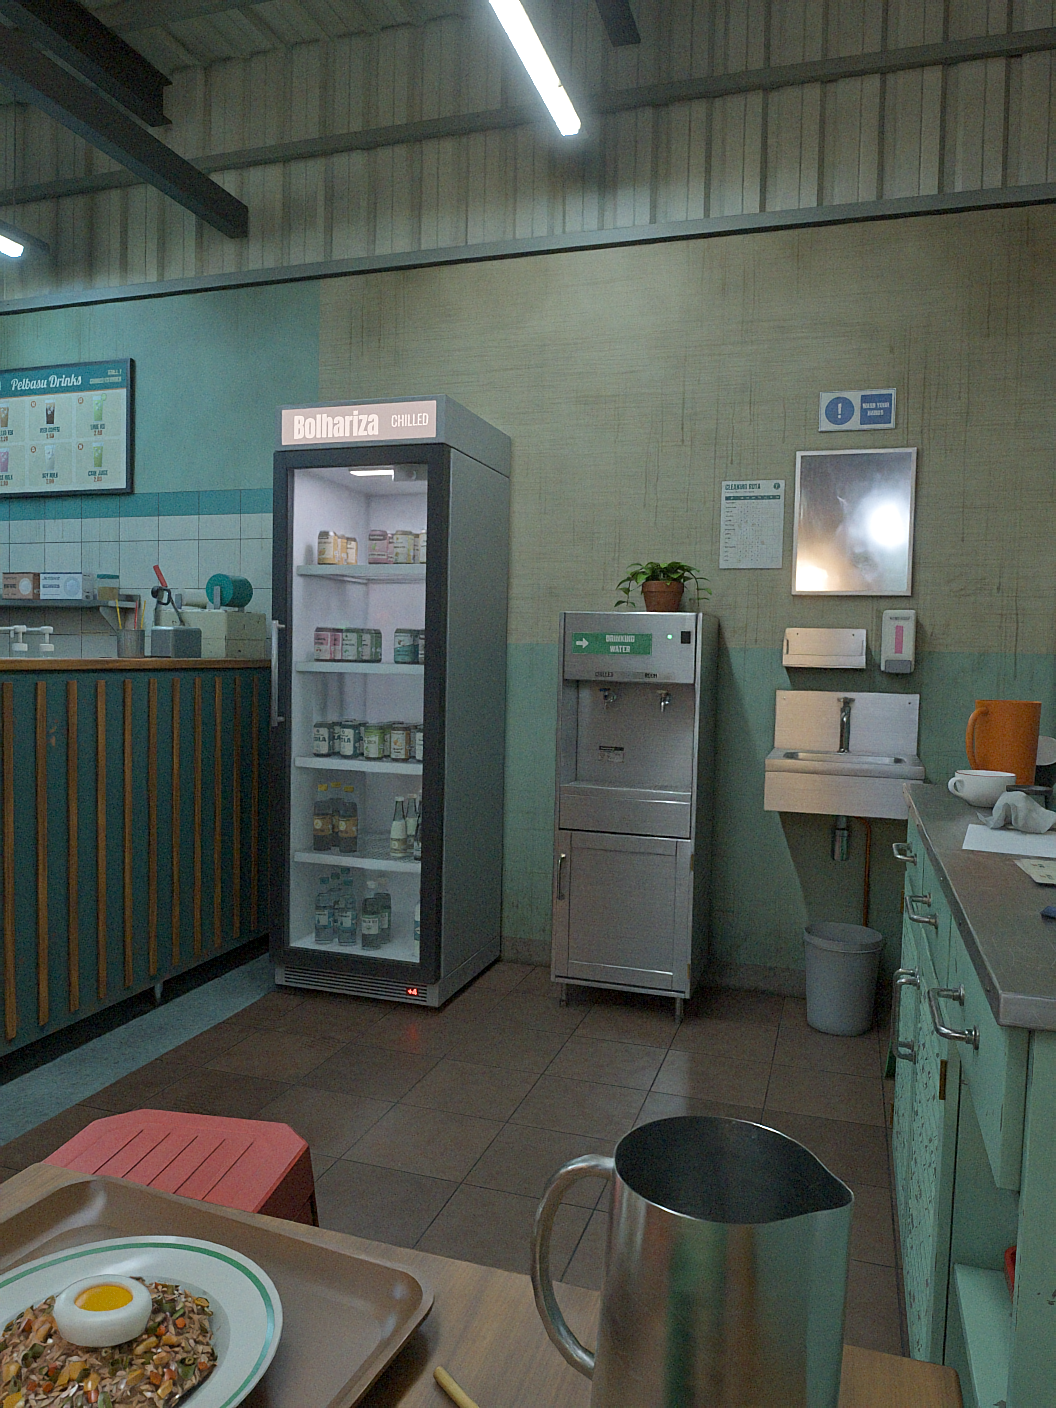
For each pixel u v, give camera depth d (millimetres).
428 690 3046
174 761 3092
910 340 3166
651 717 3267
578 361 3506
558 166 3561
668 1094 2602
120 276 4141
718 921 3443
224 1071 2677
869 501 3210
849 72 3193
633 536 3474
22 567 4315
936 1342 1233
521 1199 2081
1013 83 3095
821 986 3050
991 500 3115
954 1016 1157
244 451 3942
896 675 3174
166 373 4040
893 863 3256
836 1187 456
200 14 3535
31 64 2839
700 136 3378
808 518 3271
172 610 3705
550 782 3610
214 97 3959
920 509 3181
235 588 3712
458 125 3604
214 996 3252
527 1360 567
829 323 3240
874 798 2906
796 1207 492
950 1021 1194
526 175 3574
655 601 3239
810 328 3259
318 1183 2124
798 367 3277
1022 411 3075
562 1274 1829
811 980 3087
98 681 2763
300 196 3860
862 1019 3034
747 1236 416
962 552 3148
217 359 3962
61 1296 535
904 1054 1660
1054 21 3030
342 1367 554
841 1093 2627
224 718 3348
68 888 2691
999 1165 818
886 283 3180
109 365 4099
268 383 3895
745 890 3409
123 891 2904
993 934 948
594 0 3468
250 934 3546
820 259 3239
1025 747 1876
